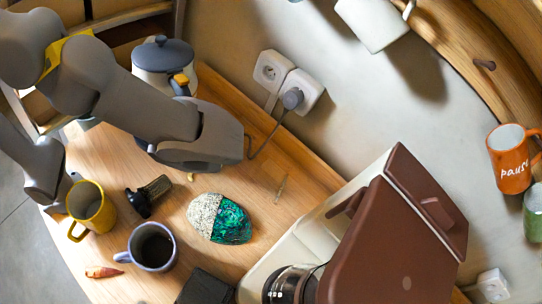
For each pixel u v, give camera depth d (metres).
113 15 0.400
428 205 0.209
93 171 0.395
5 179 0.801
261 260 0.394
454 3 0.205
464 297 0.438
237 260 0.409
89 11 0.360
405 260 0.176
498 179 0.231
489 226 0.339
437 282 0.171
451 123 0.324
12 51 0.084
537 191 0.205
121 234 0.353
